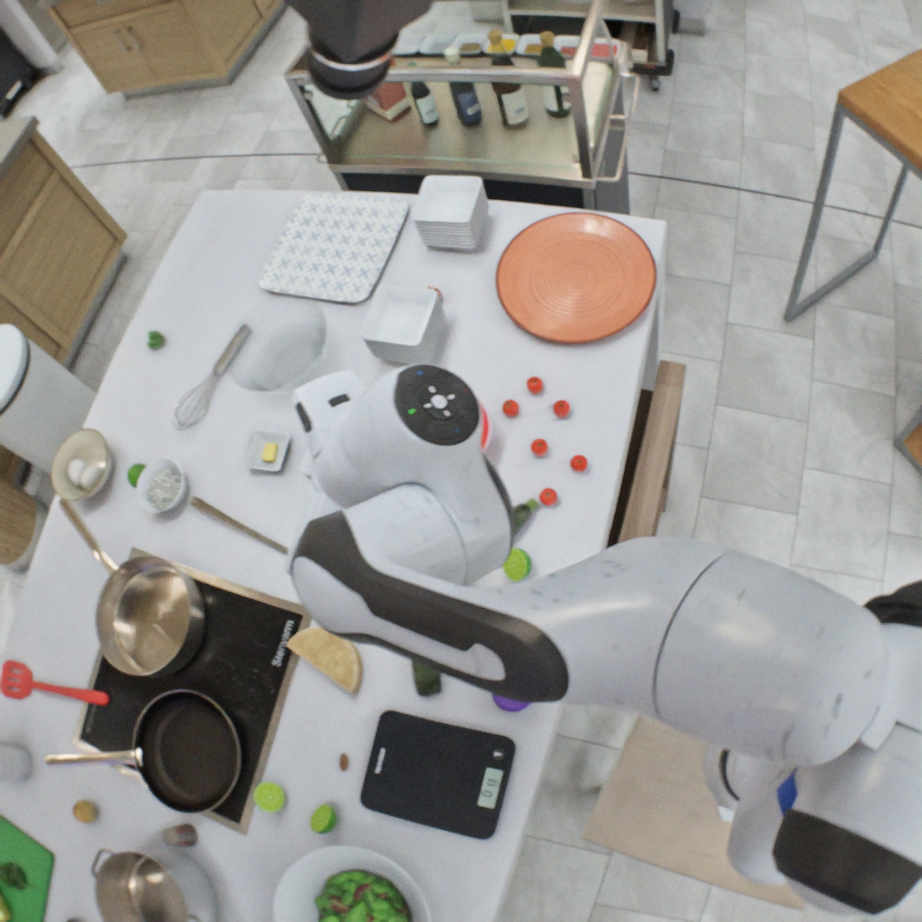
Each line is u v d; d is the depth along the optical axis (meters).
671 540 0.420
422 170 1.628
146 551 1.314
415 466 0.553
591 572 0.415
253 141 3.120
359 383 0.689
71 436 1.392
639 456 1.332
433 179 1.375
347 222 1.514
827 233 2.304
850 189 2.356
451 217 1.362
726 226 2.398
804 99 2.573
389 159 1.654
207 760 1.120
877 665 0.311
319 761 1.094
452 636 0.433
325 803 1.063
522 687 0.409
